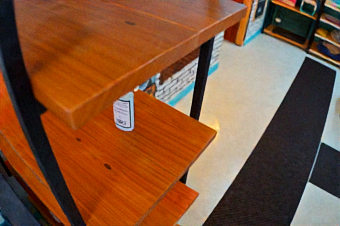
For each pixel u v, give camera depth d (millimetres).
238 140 3009
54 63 290
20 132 685
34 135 298
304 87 4011
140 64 300
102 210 545
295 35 5418
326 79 4313
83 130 720
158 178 626
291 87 3964
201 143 725
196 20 417
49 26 369
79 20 389
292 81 4110
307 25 5265
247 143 2984
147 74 316
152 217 909
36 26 370
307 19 5116
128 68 292
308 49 4943
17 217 879
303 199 2432
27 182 944
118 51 319
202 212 2287
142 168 644
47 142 324
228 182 2559
